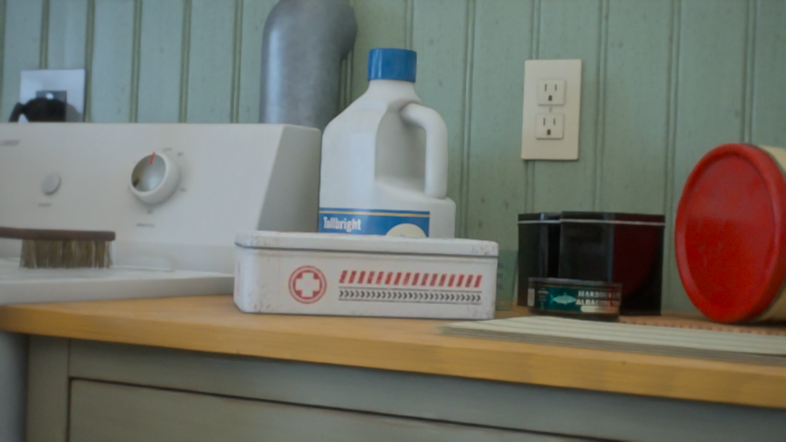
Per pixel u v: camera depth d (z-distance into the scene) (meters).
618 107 1.530
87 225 1.605
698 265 1.285
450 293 1.201
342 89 1.700
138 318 1.087
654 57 1.511
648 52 1.514
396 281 1.193
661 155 1.505
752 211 1.210
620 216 1.294
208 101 1.794
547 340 0.988
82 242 1.438
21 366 1.181
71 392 1.144
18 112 1.850
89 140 1.658
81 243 1.437
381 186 1.443
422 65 1.646
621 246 1.296
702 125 1.484
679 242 1.311
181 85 1.817
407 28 1.657
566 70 1.554
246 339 1.038
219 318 1.109
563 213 1.345
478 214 1.608
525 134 1.576
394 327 1.092
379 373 1.006
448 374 0.958
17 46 1.954
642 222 1.310
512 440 0.955
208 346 1.054
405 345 0.974
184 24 1.817
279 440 1.045
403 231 1.428
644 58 1.516
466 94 1.619
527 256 1.441
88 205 1.616
